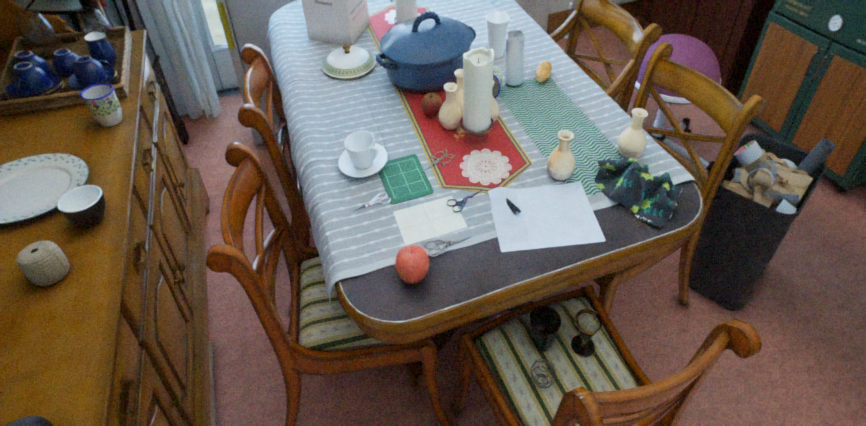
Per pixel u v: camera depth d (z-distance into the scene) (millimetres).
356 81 1948
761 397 1954
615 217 1444
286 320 2206
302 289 1707
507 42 1828
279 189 2772
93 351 1169
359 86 1925
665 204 1416
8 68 1894
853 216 2576
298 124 1750
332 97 1875
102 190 1529
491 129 1730
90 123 1754
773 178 1955
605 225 1424
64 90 1871
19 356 1168
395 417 1910
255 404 1956
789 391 1971
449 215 1456
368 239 1399
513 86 1909
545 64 1908
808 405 1936
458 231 1414
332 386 1998
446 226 1427
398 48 1806
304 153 1648
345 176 1578
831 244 2457
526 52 2078
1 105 1755
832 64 2519
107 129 1731
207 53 3260
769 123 2874
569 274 1330
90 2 2161
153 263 1632
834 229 2520
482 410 1923
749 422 1891
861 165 2518
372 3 2403
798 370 2028
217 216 2638
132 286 1411
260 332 2168
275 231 1665
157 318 1567
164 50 2975
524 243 1382
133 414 1209
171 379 1560
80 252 1367
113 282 1298
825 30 2541
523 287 1297
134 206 1576
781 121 2807
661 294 2272
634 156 1584
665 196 1416
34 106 1782
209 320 2214
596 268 1355
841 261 2388
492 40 2007
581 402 978
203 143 3051
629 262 1438
